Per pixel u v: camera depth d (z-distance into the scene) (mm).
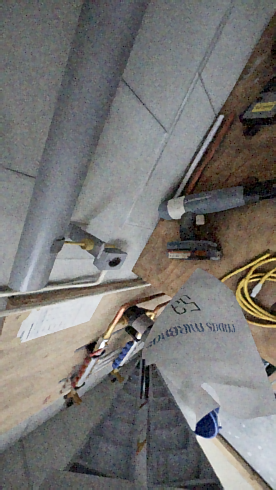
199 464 57
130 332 803
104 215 377
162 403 84
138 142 329
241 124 385
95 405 1055
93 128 171
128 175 358
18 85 192
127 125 297
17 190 247
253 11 329
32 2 168
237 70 387
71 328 521
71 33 195
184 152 428
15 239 284
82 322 542
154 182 419
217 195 344
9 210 255
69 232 338
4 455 760
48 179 177
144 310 707
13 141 215
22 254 208
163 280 492
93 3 131
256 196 310
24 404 606
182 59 294
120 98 266
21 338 403
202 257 335
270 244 333
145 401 1170
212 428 997
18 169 234
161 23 245
